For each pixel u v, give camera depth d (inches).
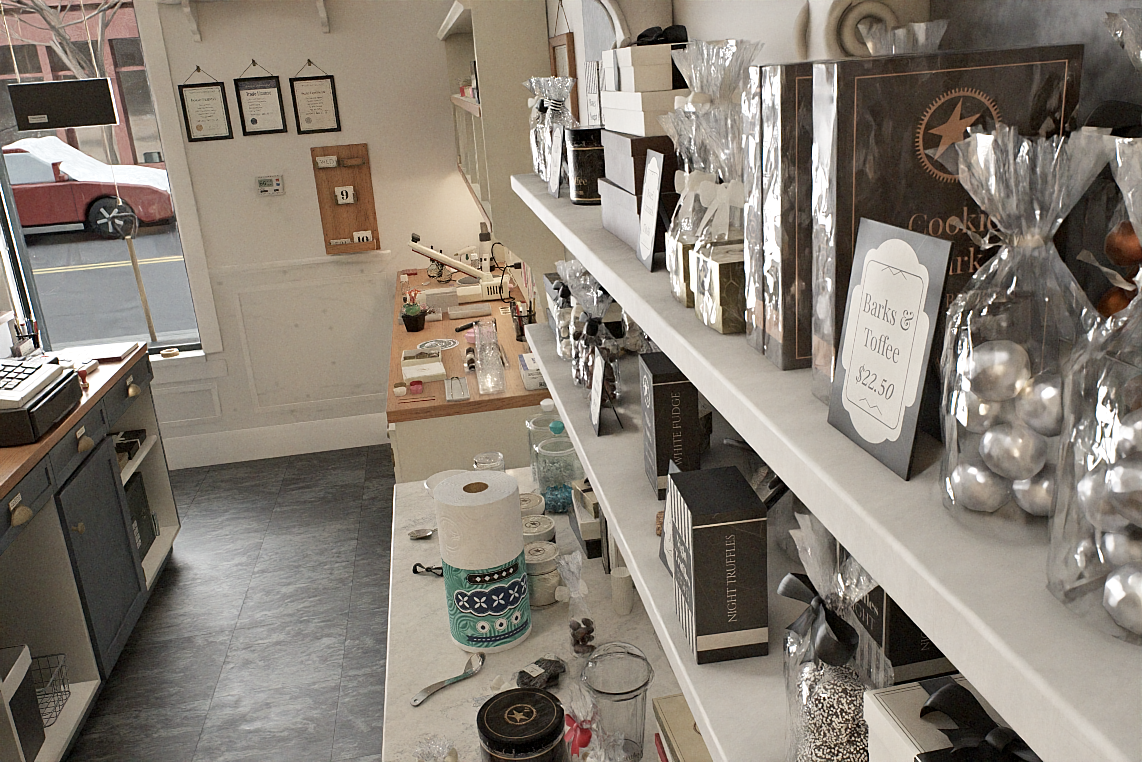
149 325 199.08
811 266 21.98
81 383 131.61
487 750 51.38
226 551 160.15
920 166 18.61
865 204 18.68
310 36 177.95
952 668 28.87
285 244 188.07
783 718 28.17
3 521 98.48
